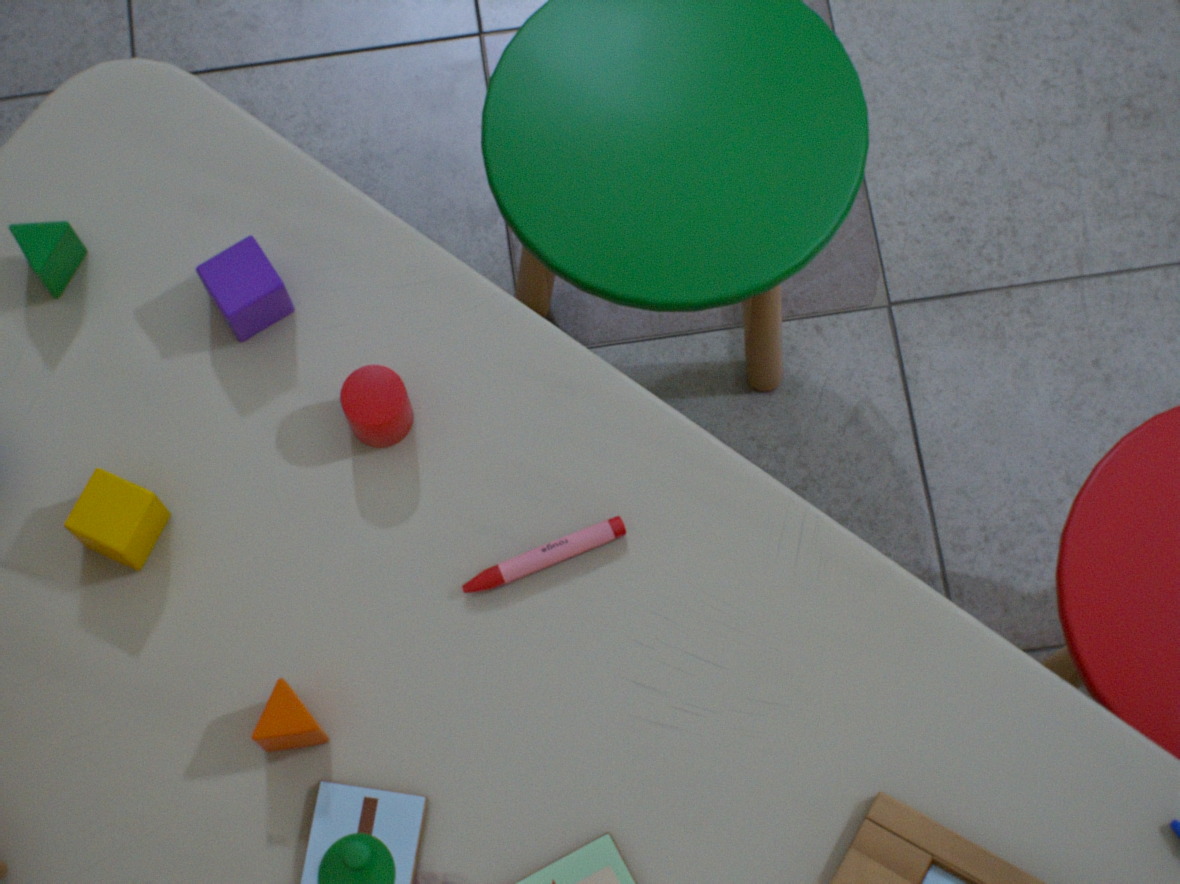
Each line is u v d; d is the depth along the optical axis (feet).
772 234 4.409
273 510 3.479
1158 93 5.511
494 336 3.572
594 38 4.572
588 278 4.387
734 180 4.450
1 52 5.632
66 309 3.607
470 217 5.440
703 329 5.324
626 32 4.574
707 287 4.374
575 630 3.400
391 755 3.340
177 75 3.752
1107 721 3.331
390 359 3.563
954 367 5.272
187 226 3.653
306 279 3.615
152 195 3.675
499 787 3.319
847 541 3.438
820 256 5.380
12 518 3.485
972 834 3.278
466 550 3.449
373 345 3.572
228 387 3.553
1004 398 5.242
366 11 5.647
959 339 5.296
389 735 3.351
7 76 5.608
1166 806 3.285
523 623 3.406
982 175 5.445
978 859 3.226
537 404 3.530
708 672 3.372
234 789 3.328
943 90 5.529
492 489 3.482
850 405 5.245
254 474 3.501
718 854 3.277
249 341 3.580
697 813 3.298
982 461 5.189
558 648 3.391
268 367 3.563
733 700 3.356
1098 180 5.432
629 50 4.559
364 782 3.327
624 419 3.517
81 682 3.391
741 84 4.525
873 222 5.411
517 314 3.584
